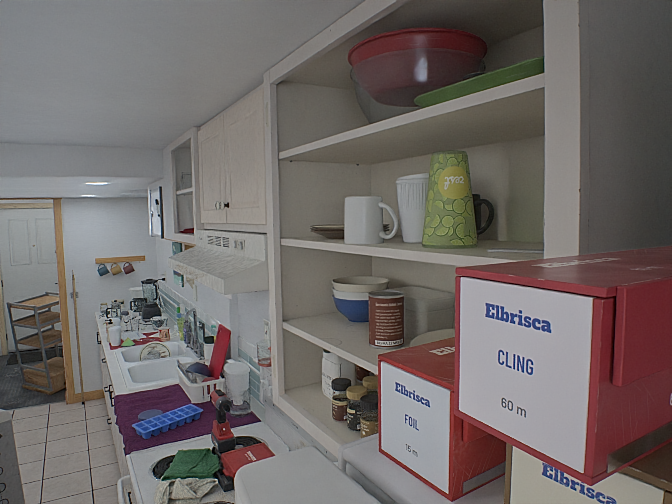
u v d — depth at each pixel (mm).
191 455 1665
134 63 1051
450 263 655
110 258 4519
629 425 113
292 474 190
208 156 1676
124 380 2544
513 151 902
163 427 1921
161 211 2483
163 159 2405
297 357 1240
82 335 4436
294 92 1190
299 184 1213
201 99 1407
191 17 815
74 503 2809
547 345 116
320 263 1261
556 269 135
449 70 806
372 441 232
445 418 180
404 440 203
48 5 734
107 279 4532
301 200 1219
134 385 2445
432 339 870
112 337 3248
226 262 1334
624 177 507
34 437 3683
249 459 1584
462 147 996
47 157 2136
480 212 926
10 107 1398
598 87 469
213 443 1799
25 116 1532
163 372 2882
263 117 1203
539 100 573
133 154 2341
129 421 2032
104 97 1339
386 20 809
